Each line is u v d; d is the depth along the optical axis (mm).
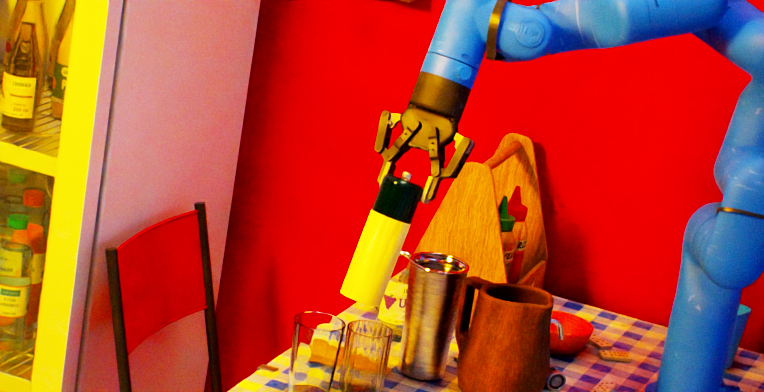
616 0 3006
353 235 3804
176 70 3473
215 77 3619
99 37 3217
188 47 3492
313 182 3810
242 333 3933
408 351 3201
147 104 3407
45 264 3347
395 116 3005
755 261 3097
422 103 2960
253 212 3869
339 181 3790
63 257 3327
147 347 3646
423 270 3153
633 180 3586
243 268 3902
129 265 3384
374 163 3757
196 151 3625
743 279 3105
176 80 3482
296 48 3764
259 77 3804
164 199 3557
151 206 3517
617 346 3476
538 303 3138
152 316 3467
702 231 3147
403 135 2983
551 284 3683
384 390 3151
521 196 3622
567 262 3663
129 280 3383
